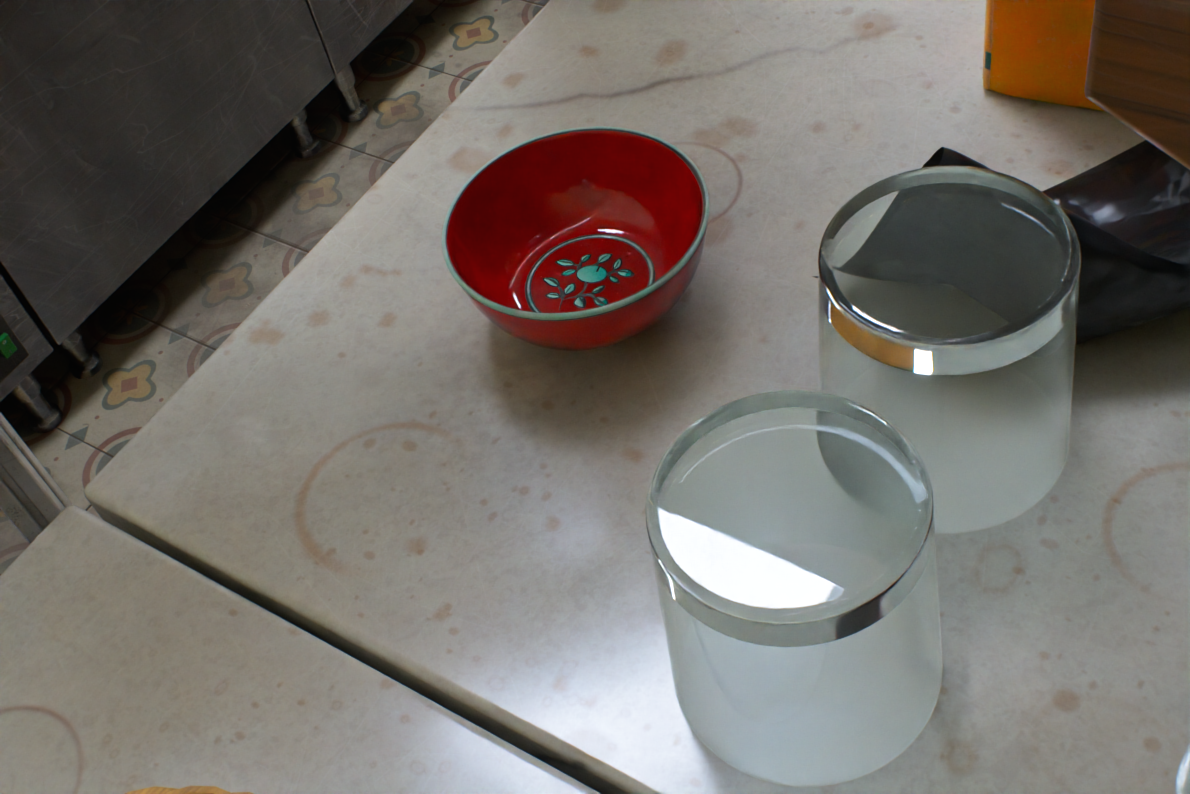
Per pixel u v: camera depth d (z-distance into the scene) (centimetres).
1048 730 42.4
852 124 60.3
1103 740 42.0
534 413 53.4
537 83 65.6
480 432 53.2
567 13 68.6
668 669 45.8
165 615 50.4
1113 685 43.0
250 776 45.9
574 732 45.0
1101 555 45.8
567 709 45.5
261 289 200.6
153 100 181.3
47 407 189.3
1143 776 41.1
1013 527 46.9
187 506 53.4
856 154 59.2
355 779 45.2
